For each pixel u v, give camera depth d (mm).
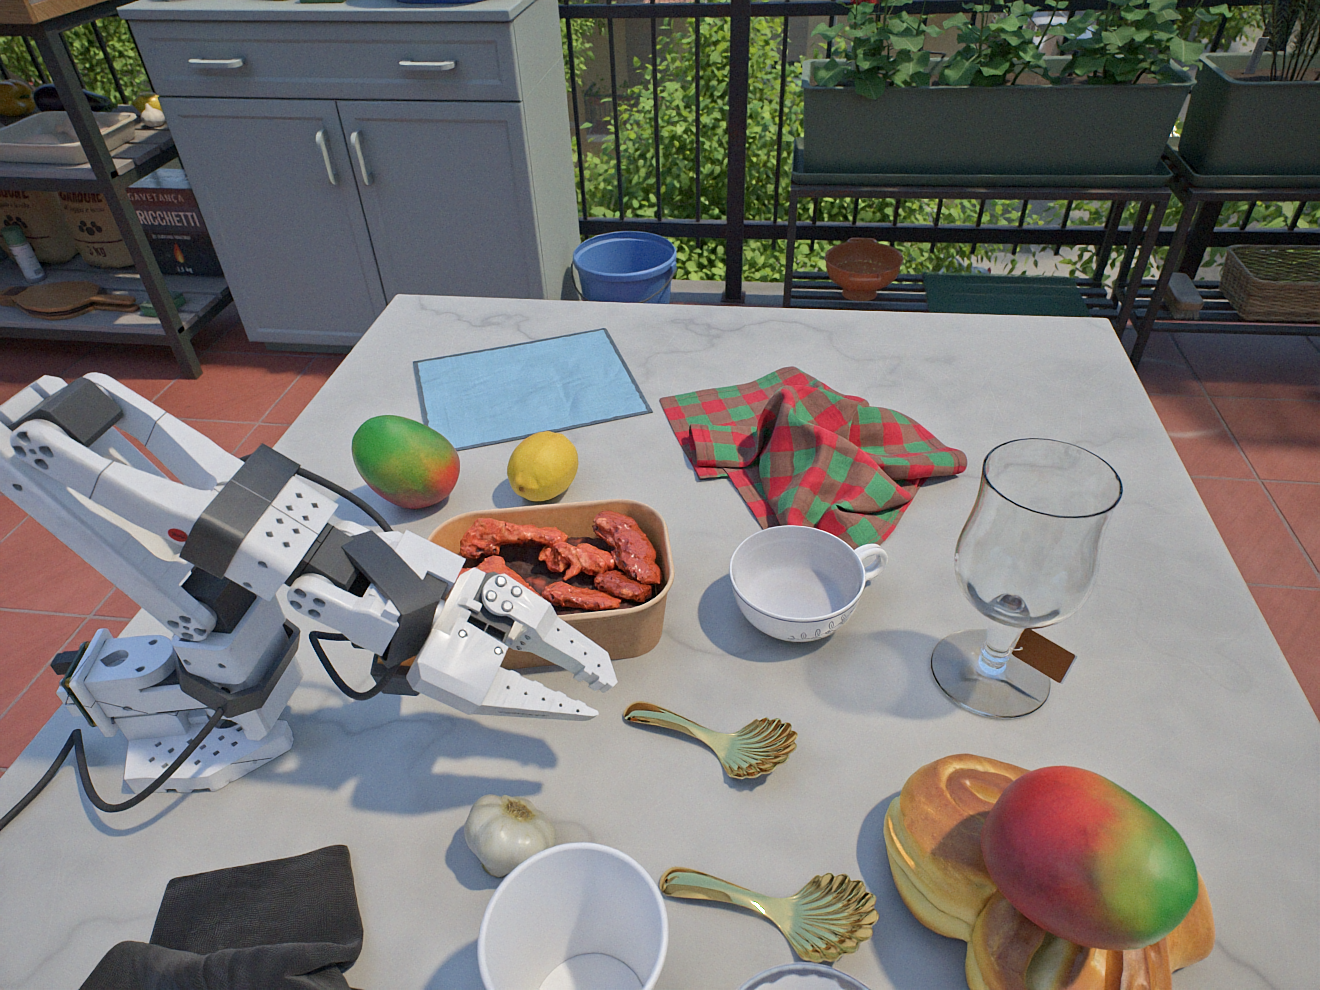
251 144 2093
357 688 595
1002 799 415
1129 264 2332
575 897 423
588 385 877
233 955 423
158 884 495
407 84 1948
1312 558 1728
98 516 436
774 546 646
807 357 907
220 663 487
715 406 840
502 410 849
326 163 2047
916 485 733
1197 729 547
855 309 2316
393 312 1017
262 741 546
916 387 856
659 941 379
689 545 692
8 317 2396
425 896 483
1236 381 2213
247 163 2125
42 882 499
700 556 682
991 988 411
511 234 2138
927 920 448
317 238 2222
